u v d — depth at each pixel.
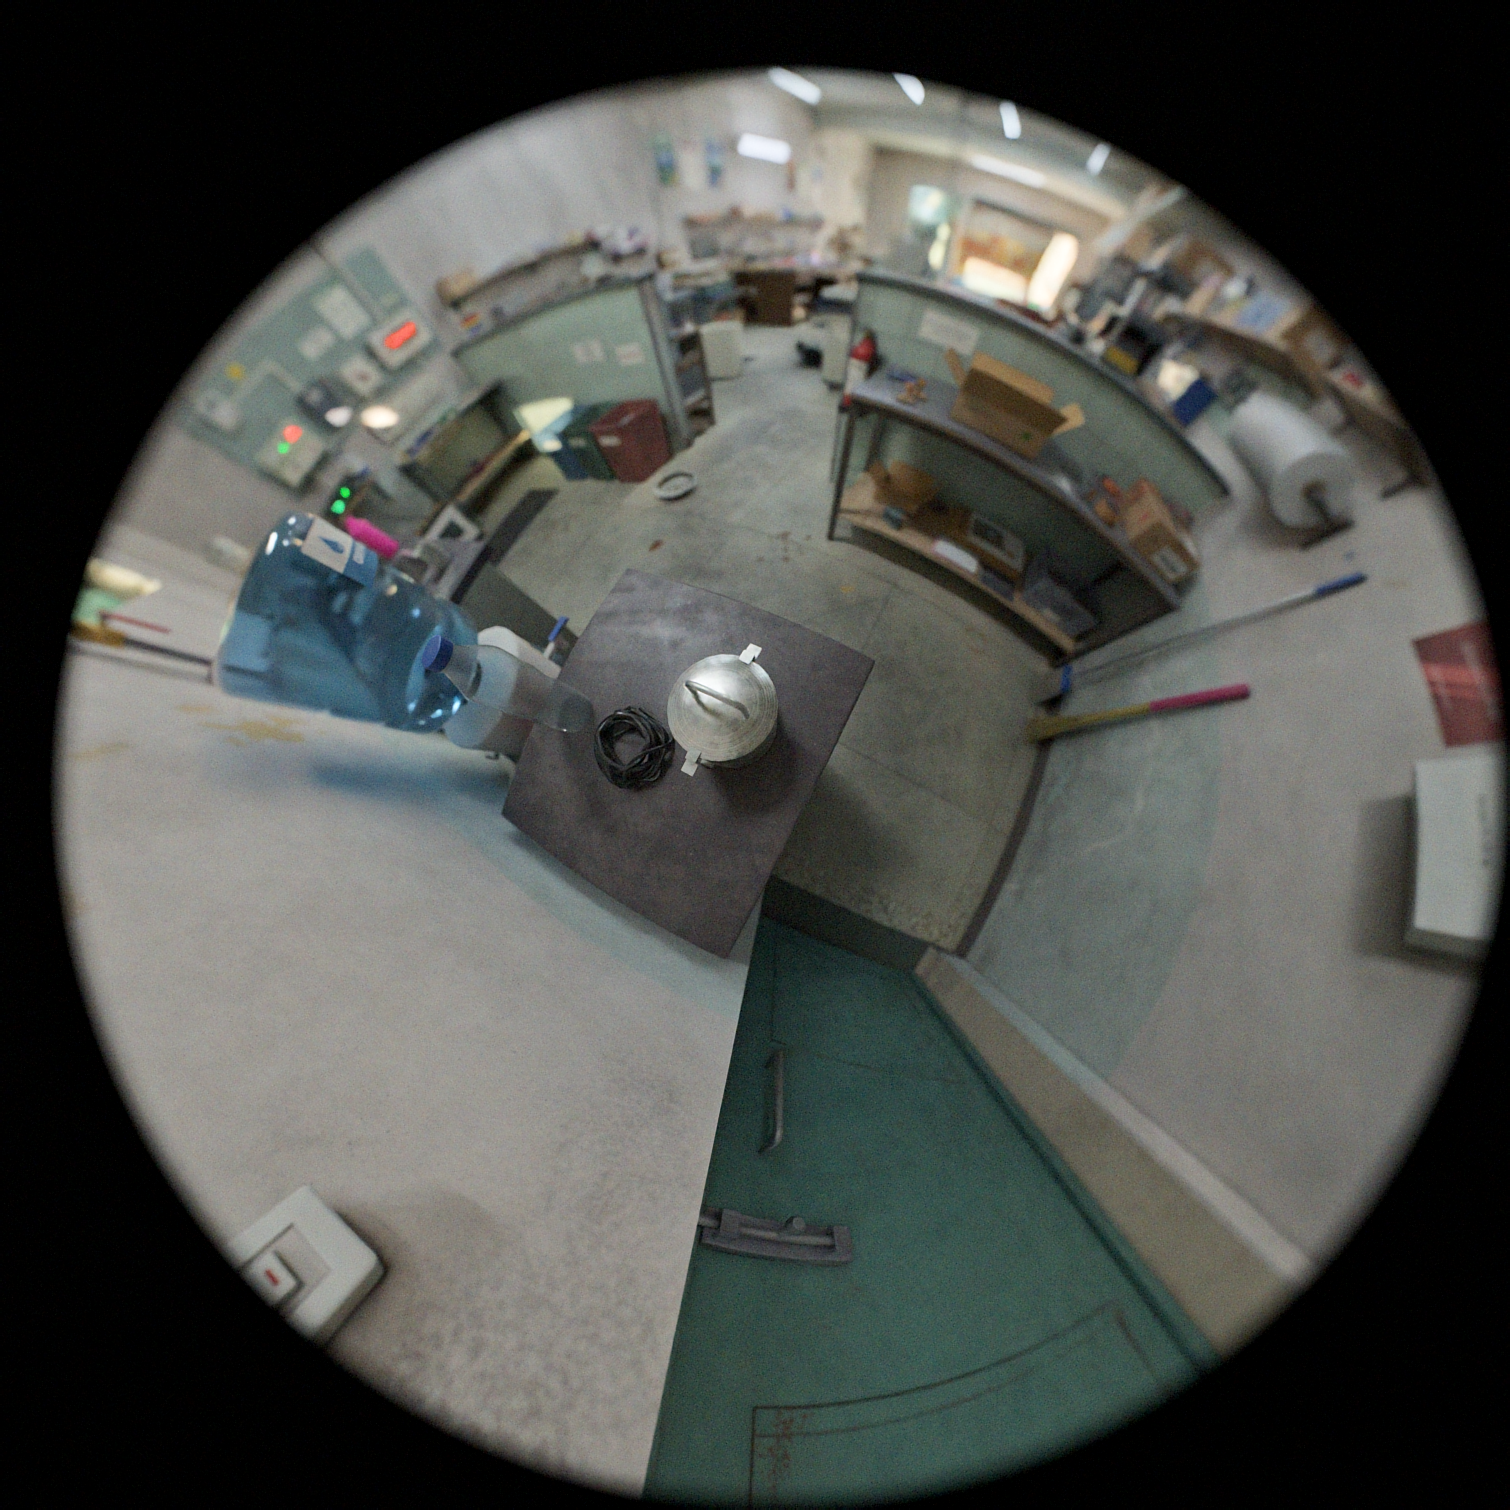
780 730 0.432
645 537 1.323
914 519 1.126
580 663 0.438
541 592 1.316
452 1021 0.130
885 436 0.916
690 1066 0.237
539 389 0.756
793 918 1.250
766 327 1.502
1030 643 1.294
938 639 1.293
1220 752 0.359
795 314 1.332
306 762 0.155
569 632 0.951
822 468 1.342
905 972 1.237
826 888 1.255
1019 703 1.282
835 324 0.784
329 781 0.181
